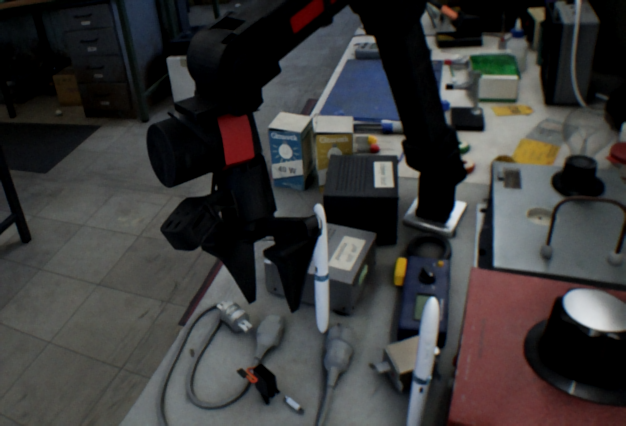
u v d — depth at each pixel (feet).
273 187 3.247
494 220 2.053
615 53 3.471
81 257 7.780
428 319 1.393
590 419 1.091
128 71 11.261
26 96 14.802
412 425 1.594
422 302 2.034
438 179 2.321
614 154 2.354
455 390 1.268
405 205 2.741
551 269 1.738
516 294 1.464
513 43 3.612
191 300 6.431
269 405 1.952
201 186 8.631
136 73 10.928
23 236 8.415
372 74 4.275
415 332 1.936
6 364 6.228
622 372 1.134
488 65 3.555
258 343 2.185
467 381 1.281
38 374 5.974
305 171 3.097
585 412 1.107
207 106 1.723
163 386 2.156
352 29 13.404
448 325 1.992
